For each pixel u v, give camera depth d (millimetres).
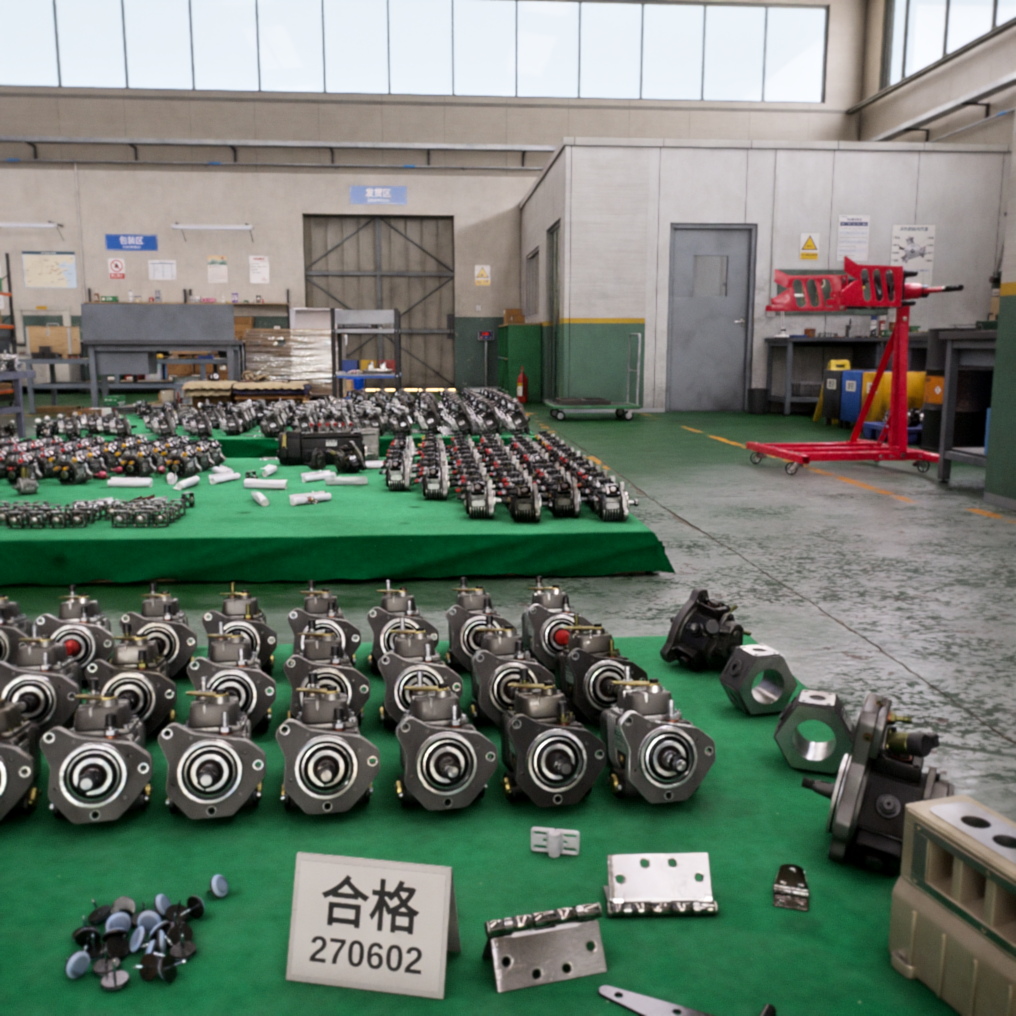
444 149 15338
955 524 4278
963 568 3439
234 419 6676
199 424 6504
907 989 966
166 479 4568
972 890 933
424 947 958
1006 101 12004
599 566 3295
